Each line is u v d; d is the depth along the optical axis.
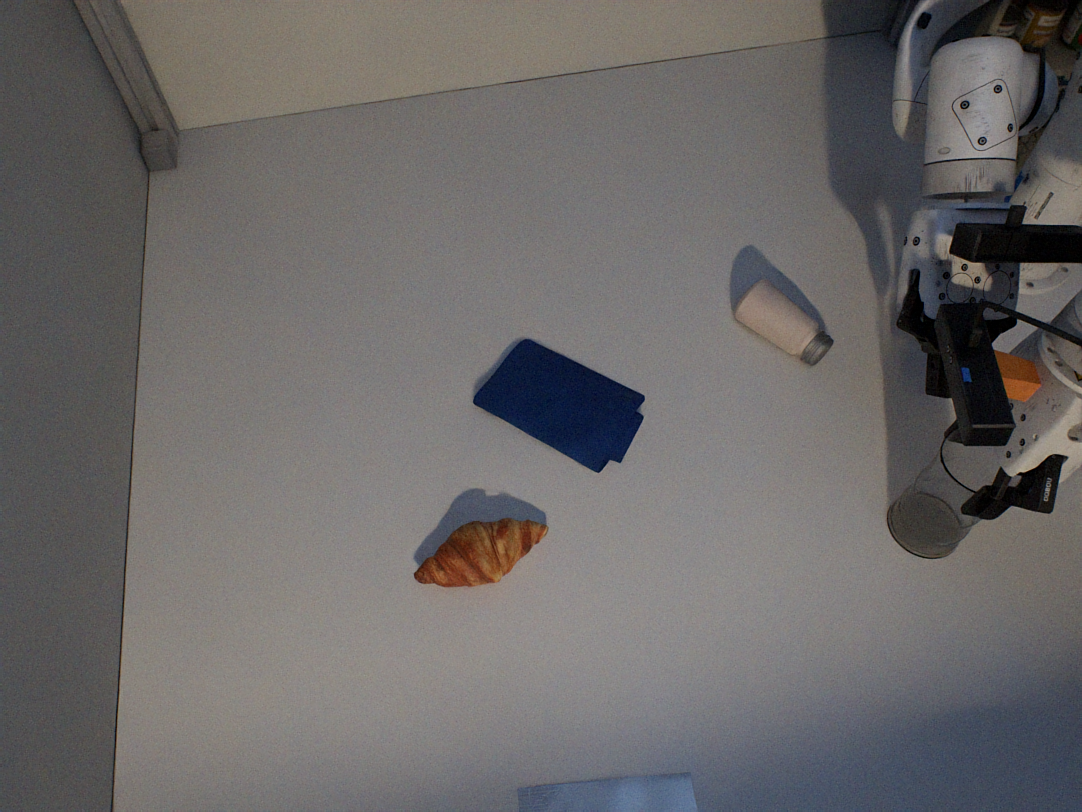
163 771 0.731
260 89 1.163
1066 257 0.693
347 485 0.880
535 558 0.833
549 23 1.170
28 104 0.808
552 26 1.174
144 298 1.023
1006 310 0.595
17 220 0.743
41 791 0.616
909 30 0.816
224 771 0.730
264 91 1.167
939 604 0.801
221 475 0.889
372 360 0.967
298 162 1.150
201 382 0.954
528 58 1.209
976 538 0.837
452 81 1.215
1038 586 0.808
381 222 1.086
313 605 0.810
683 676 0.768
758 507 0.859
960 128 0.720
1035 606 0.798
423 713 0.754
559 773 0.725
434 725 0.748
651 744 0.737
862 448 0.894
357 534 0.850
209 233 1.080
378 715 0.754
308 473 0.889
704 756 0.731
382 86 1.199
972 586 0.810
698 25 1.221
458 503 0.867
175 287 1.032
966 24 1.682
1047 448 0.627
